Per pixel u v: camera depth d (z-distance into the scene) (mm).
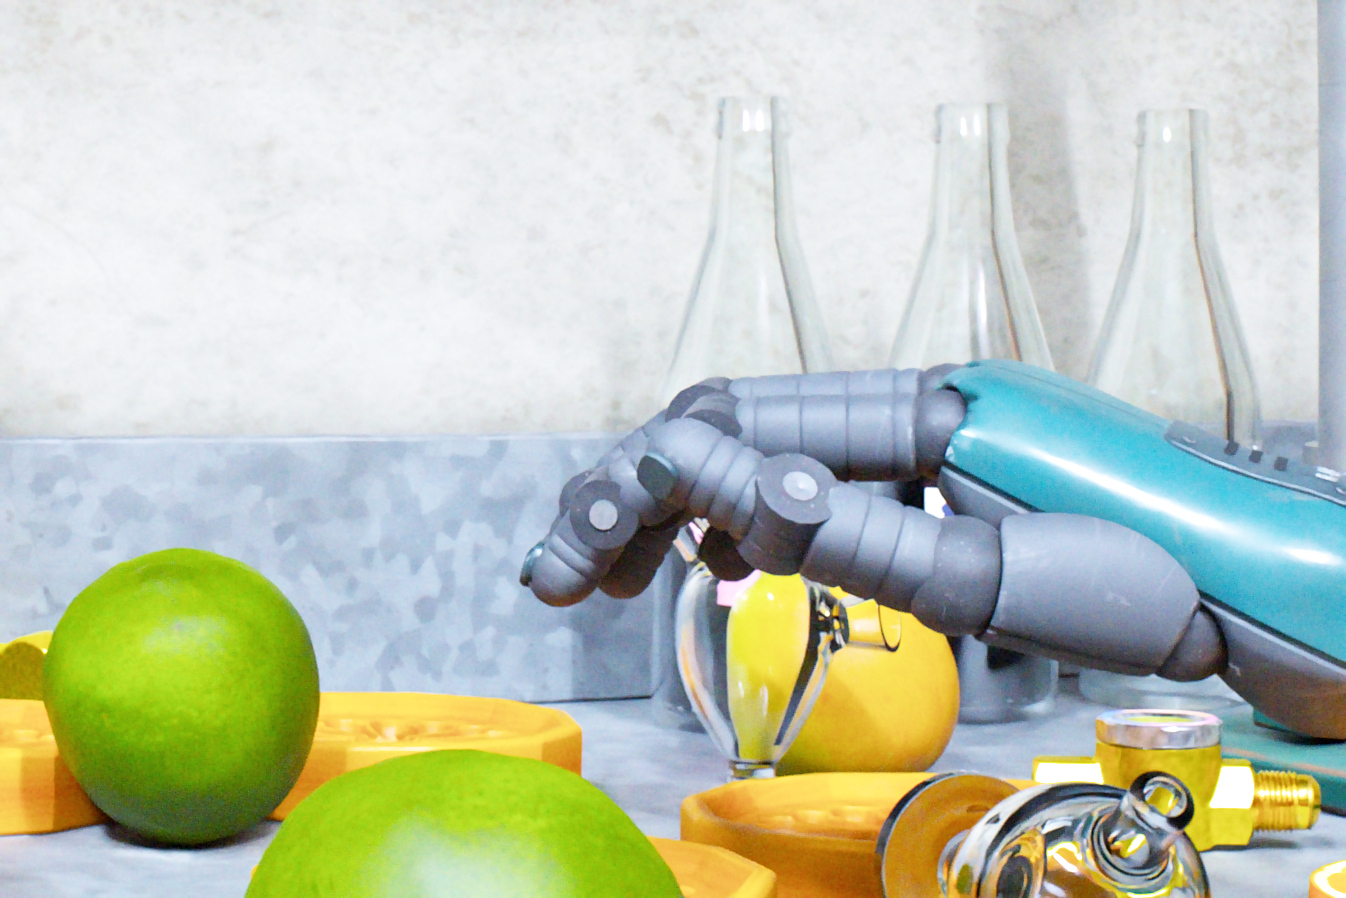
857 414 627
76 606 820
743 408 636
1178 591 602
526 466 1099
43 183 1071
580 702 1101
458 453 1092
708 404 640
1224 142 1215
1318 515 604
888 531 609
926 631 906
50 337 1068
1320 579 596
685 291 1140
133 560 828
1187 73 1211
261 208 1094
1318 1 967
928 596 607
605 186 1133
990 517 615
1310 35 1231
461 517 1091
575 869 464
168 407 1079
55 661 815
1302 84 1228
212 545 1064
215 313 1086
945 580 605
